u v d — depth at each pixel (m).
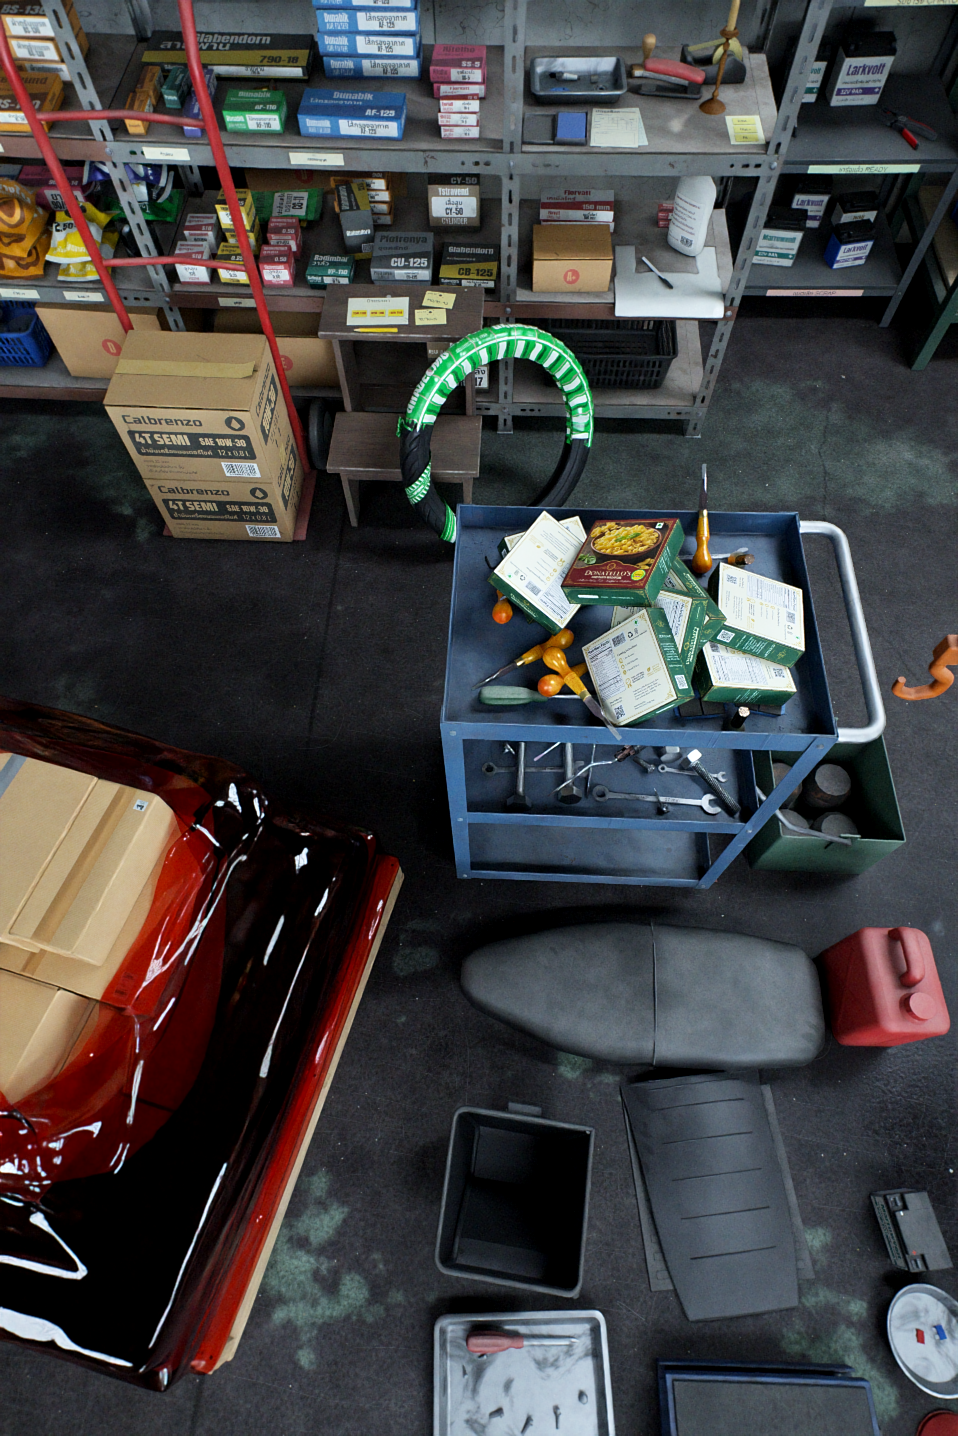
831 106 2.403
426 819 1.900
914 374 2.601
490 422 2.522
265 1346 1.442
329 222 2.276
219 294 2.141
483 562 1.283
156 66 1.904
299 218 2.257
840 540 1.252
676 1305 1.464
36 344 2.405
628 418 2.525
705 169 1.822
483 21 2.407
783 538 1.301
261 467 2.037
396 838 1.878
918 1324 1.441
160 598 2.209
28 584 2.233
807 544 2.282
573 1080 1.634
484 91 1.888
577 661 1.194
